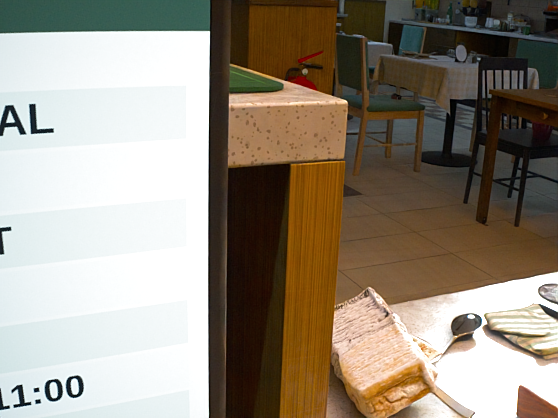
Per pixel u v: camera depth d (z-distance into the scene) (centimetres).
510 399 69.2
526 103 322.0
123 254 29.7
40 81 25.9
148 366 32.0
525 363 76.4
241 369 54.2
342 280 280.7
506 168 482.9
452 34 762.6
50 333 29.3
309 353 46.9
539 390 64.1
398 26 859.8
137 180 28.9
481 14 779.1
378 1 865.8
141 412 32.6
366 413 64.8
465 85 435.5
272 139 40.4
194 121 29.2
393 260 304.1
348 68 440.6
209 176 30.4
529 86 462.1
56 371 30.0
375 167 467.0
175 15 27.3
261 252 47.5
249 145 39.9
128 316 30.7
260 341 49.5
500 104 338.3
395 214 368.4
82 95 26.7
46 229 27.8
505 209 386.1
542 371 74.7
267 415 49.7
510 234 344.6
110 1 26.0
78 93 26.7
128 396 32.0
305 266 44.4
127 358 31.4
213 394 34.3
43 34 25.3
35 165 26.8
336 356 70.6
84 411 31.2
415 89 458.3
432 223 356.3
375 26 876.9
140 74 27.5
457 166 477.9
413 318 86.6
